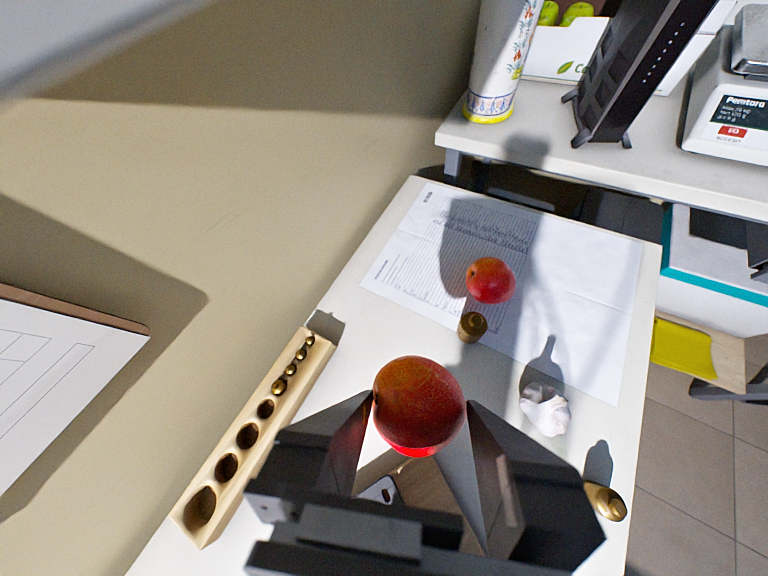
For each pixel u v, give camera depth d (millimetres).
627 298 384
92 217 172
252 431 342
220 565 292
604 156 462
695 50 457
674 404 963
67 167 154
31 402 171
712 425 921
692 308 858
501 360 363
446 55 538
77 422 212
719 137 406
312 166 329
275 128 263
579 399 330
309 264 407
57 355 174
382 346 392
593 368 344
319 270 438
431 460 302
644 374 335
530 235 457
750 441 888
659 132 475
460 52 595
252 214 280
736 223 813
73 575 263
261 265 320
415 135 559
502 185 1260
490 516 115
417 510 80
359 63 330
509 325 385
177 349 265
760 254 509
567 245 439
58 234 162
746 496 826
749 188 395
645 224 826
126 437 254
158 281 224
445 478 307
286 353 371
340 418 125
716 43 487
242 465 310
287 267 364
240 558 293
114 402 231
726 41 463
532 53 565
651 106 513
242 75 217
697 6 310
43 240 157
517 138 512
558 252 434
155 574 295
